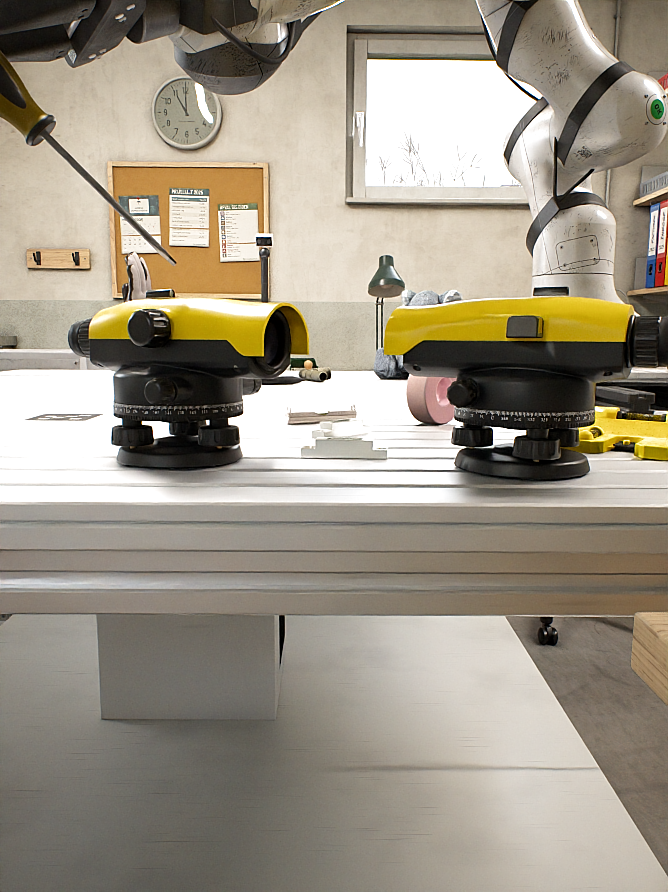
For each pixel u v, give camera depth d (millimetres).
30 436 662
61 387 1278
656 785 1489
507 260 3098
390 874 922
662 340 443
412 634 1664
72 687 1407
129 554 414
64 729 1257
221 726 1269
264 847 969
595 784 1109
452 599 418
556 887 901
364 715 1308
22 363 2118
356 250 3081
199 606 419
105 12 463
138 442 510
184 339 494
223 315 479
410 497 418
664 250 2762
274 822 1019
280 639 1397
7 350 2311
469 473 492
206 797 1074
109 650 1270
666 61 2990
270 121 2998
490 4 922
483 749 1202
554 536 402
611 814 1039
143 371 497
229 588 420
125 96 2973
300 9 561
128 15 480
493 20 934
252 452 577
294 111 2994
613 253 1006
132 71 2960
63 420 784
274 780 1115
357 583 426
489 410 470
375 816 1033
